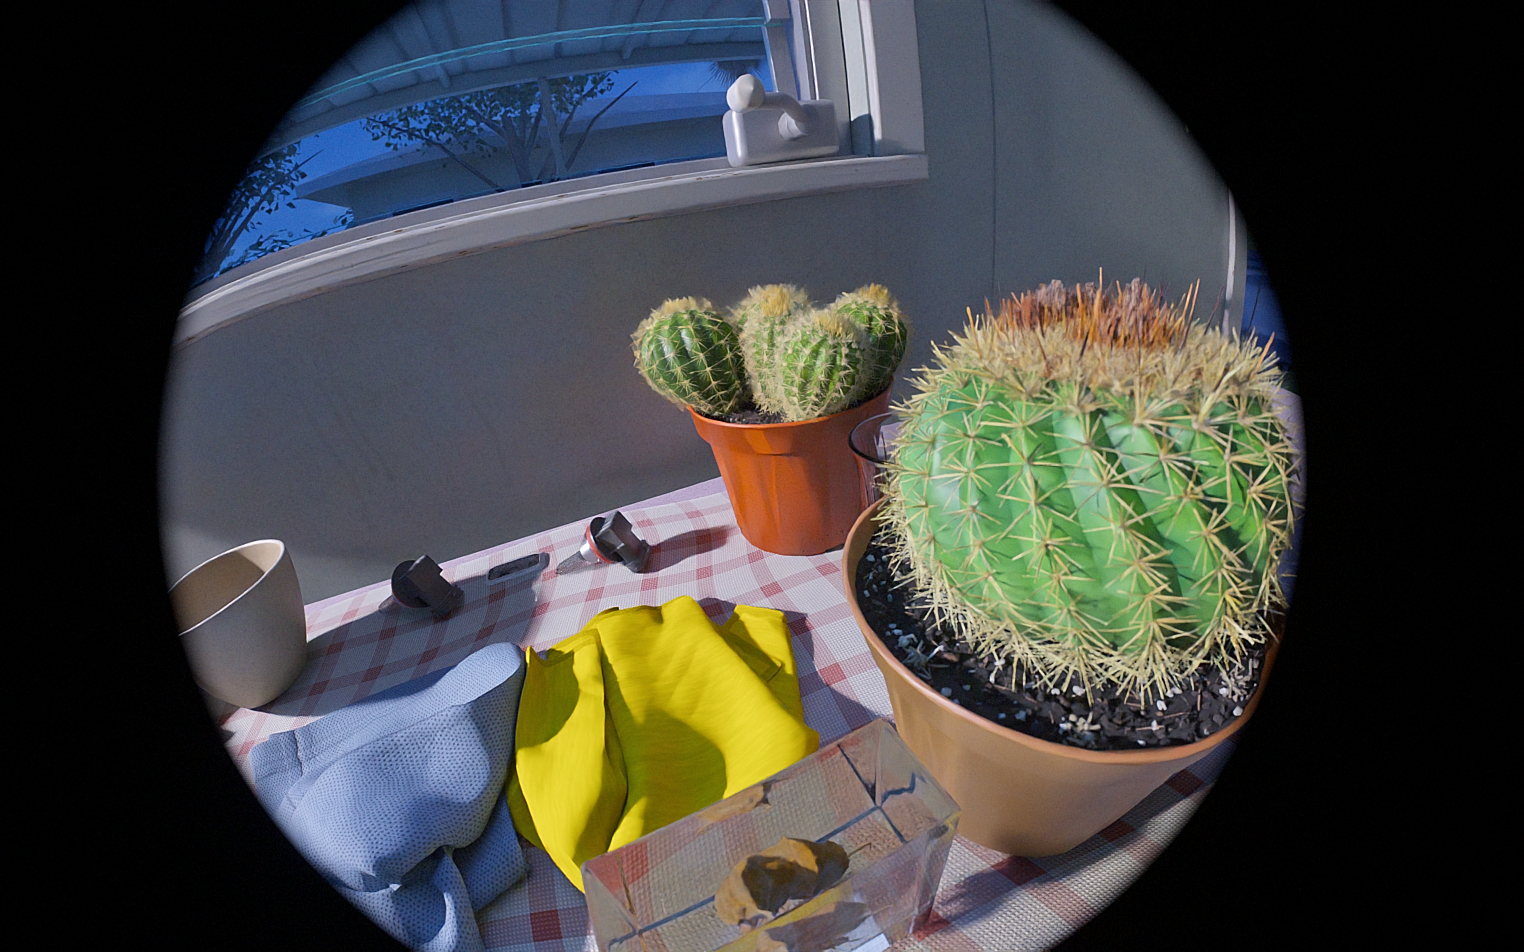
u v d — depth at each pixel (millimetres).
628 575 307
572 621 276
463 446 380
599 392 399
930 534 110
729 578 289
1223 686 91
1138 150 483
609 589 297
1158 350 87
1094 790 97
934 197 428
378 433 354
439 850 148
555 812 152
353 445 351
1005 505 94
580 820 146
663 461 442
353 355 328
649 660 226
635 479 440
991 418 99
